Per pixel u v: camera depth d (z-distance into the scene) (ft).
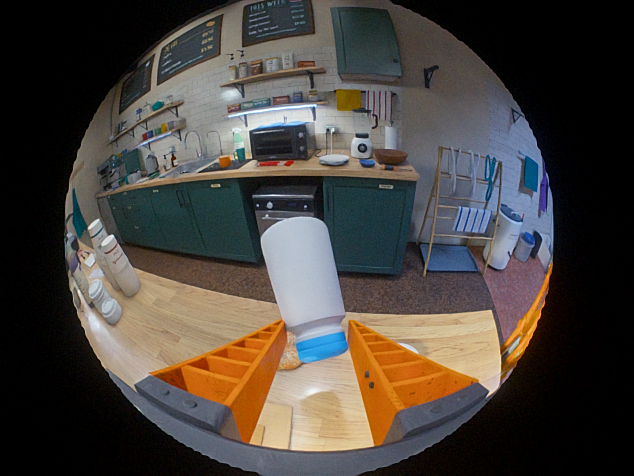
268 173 4.615
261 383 0.266
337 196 4.687
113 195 6.346
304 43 4.372
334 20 3.130
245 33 4.220
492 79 2.994
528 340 0.675
